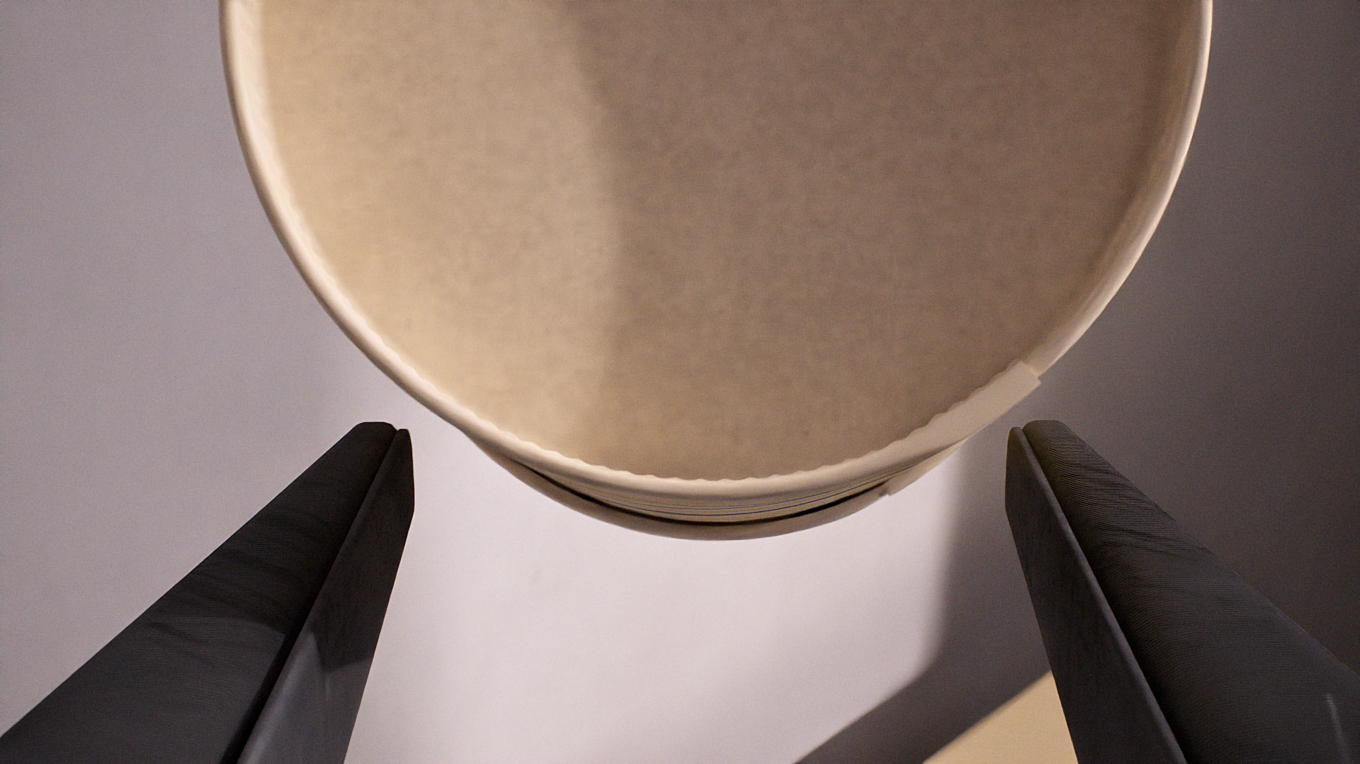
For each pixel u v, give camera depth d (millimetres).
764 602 528
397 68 137
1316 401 720
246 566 144
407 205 137
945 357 136
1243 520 722
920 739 623
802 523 238
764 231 137
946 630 604
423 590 433
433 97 137
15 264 329
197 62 336
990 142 136
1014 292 136
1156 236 587
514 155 137
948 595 595
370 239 137
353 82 137
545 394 137
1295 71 602
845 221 137
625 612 487
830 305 137
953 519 578
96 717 120
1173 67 135
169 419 365
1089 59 136
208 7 333
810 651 555
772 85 137
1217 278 626
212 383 368
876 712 596
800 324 137
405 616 433
